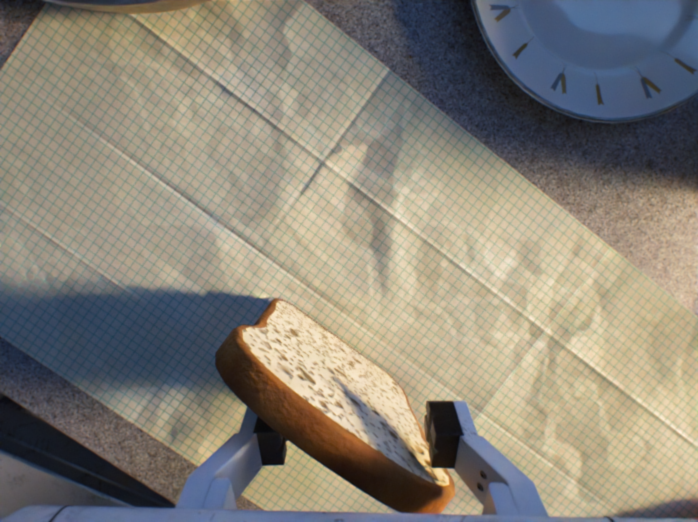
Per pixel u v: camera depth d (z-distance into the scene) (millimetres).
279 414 118
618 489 240
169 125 210
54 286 215
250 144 212
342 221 218
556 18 208
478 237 222
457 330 227
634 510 241
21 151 208
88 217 212
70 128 208
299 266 219
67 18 203
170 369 222
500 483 110
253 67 209
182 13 205
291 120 212
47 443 352
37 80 205
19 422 359
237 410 225
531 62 202
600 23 209
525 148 220
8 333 216
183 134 210
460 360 228
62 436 367
